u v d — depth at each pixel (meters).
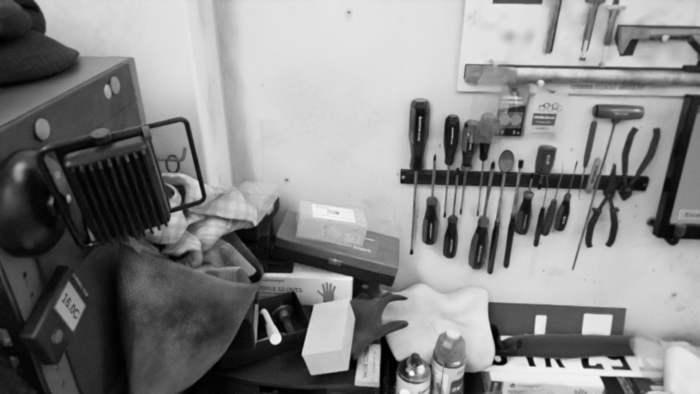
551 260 1.168
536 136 1.033
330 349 0.828
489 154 1.056
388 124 1.038
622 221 1.113
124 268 0.656
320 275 1.021
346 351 0.849
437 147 1.055
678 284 1.181
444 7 0.929
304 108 1.031
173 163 0.953
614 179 1.043
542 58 0.950
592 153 1.044
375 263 0.995
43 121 0.535
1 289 0.504
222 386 0.900
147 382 0.707
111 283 0.696
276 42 0.973
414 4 0.929
